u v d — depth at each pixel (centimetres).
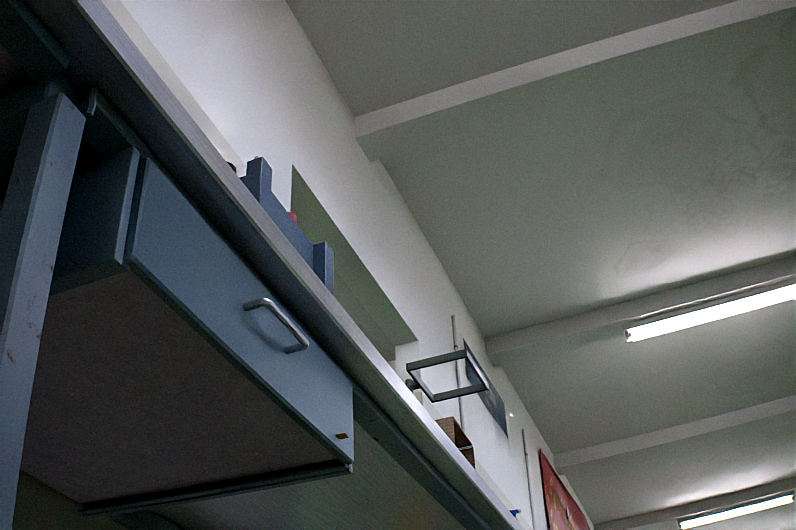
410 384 216.5
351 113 385.9
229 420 102.8
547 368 587.5
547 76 358.8
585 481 765.8
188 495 119.6
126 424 102.9
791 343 584.4
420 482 152.3
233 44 276.2
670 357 587.0
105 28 72.8
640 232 469.3
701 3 343.2
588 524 767.1
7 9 66.8
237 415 101.8
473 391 220.3
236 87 271.1
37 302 62.4
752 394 646.5
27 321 60.7
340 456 111.1
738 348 584.0
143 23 221.0
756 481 811.1
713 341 573.2
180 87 234.2
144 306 82.3
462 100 369.4
